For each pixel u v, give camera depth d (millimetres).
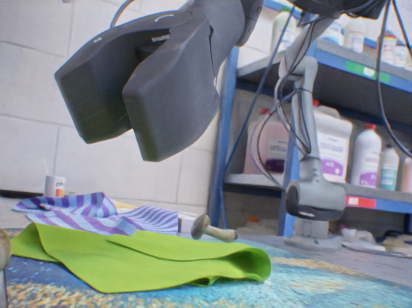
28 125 1316
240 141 1696
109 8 1421
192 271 280
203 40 322
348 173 1994
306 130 877
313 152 878
